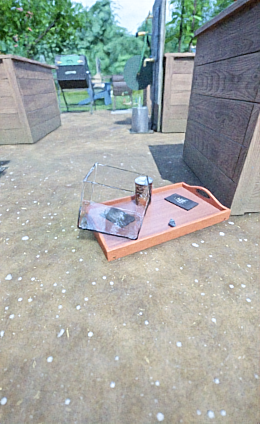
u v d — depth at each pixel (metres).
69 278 0.588
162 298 0.525
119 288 0.555
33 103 2.006
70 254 0.672
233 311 0.488
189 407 0.341
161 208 0.854
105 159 1.514
